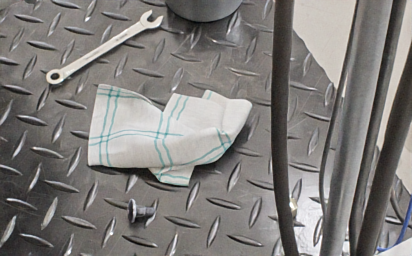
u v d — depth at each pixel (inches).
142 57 36.77
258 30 37.33
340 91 22.90
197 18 37.37
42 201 33.25
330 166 33.69
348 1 47.86
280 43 19.28
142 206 32.43
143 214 32.36
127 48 37.05
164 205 33.01
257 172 33.65
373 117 20.05
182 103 35.29
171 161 33.04
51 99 35.77
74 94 35.87
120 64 36.53
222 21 37.67
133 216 32.04
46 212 32.94
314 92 35.55
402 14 17.23
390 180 18.25
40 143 34.65
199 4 36.63
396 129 16.78
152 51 36.92
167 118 34.49
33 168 34.04
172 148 32.97
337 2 47.84
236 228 32.41
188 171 33.57
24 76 36.37
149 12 37.73
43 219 32.79
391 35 17.69
